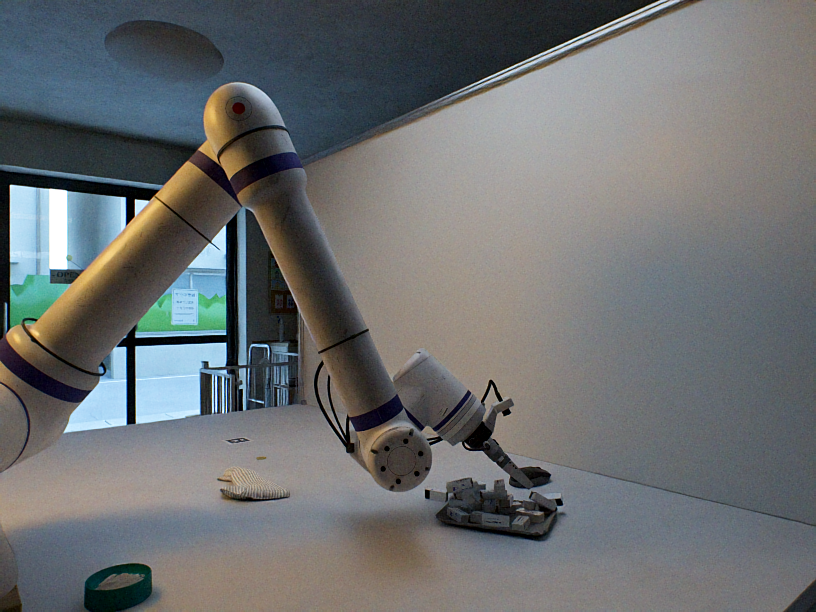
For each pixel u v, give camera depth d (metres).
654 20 1.203
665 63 1.184
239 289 4.876
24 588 0.782
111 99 3.453
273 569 0.833
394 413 0.874
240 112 0.813
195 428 1.882
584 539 0.931
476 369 1.607
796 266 1.001
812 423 0.983
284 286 4.978
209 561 0.862
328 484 1.247
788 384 1.011
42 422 0.888
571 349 1.362
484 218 1.583
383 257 1.949
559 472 1.322
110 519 1.045
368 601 0.737
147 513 1.075
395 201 1.897
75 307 0.892
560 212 1.387
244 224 4.790
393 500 1.135
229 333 4.904
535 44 2.800
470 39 2.742
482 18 2.547
